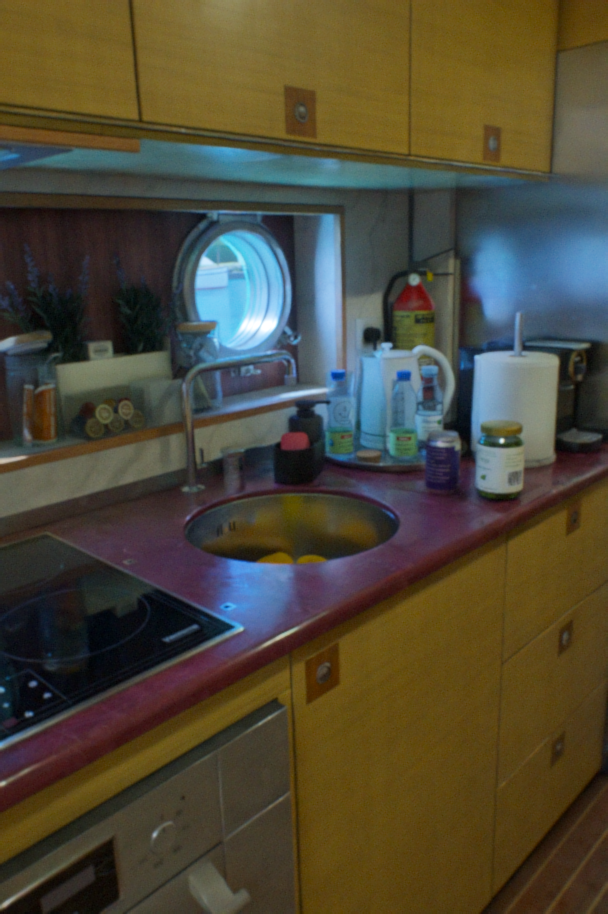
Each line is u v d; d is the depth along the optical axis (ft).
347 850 3.638
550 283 5.716
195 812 2.732
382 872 3.918
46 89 2.723
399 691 3.749
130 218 4.968
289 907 3.254
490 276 6.062
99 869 2.444
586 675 5.670
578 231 5.481
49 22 2.692
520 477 4.421
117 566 3.640
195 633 2.960
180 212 5.246
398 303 6.093
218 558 3.735
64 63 2.756
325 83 3.729
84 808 2.445
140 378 4.993
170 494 4.797
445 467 4.532
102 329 4.950
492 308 6.110
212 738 2.827
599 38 5.104
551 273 5.693
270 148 3.547
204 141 3.268
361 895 3.802
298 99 3.614
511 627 4.576
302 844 3.359
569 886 5.239
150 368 5.038
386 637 3.584
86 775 2.429
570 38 5.238
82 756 2.338
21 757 2.265
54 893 2.328
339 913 3.678
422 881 4.264
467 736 4.381
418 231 6.356
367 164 4.130
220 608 3.195
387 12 3.973
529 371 4.939
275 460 4.942
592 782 6.252
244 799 2.920
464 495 4.582
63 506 4.379
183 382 4.675
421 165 4.409
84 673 2.696
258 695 2.978
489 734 4.595
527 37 5.007
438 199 6.154
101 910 2.478
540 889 5.222
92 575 3.548
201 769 2.719
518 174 5.221
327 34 3.685
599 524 5.361
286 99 3.559
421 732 3.978
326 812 3.456
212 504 4.602
